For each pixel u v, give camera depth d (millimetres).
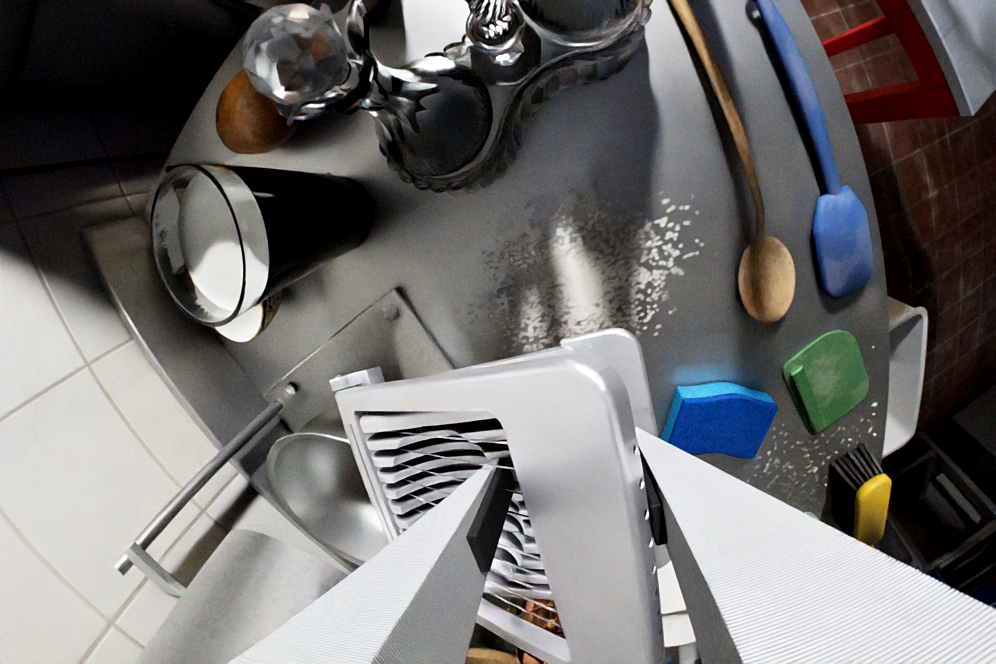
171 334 286
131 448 219
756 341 266
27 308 146
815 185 200
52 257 175
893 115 211
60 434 156
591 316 277
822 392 273
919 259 872
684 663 537
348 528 336
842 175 190
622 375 93
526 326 289
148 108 306
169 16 194
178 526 232
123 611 145
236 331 280
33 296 153
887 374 256
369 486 126
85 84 168
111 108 245
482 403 64
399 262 276
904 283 932
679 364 286
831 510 352
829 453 309
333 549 313
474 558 55
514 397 58
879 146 743
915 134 671
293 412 369
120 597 149
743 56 169
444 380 71
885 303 226
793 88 164
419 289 285
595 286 265
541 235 253
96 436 189
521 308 282
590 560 55
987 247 734
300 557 159
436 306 291
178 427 275
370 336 306
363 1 157
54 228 177
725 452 290
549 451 55
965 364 994
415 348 305
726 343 271
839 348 251
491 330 294
